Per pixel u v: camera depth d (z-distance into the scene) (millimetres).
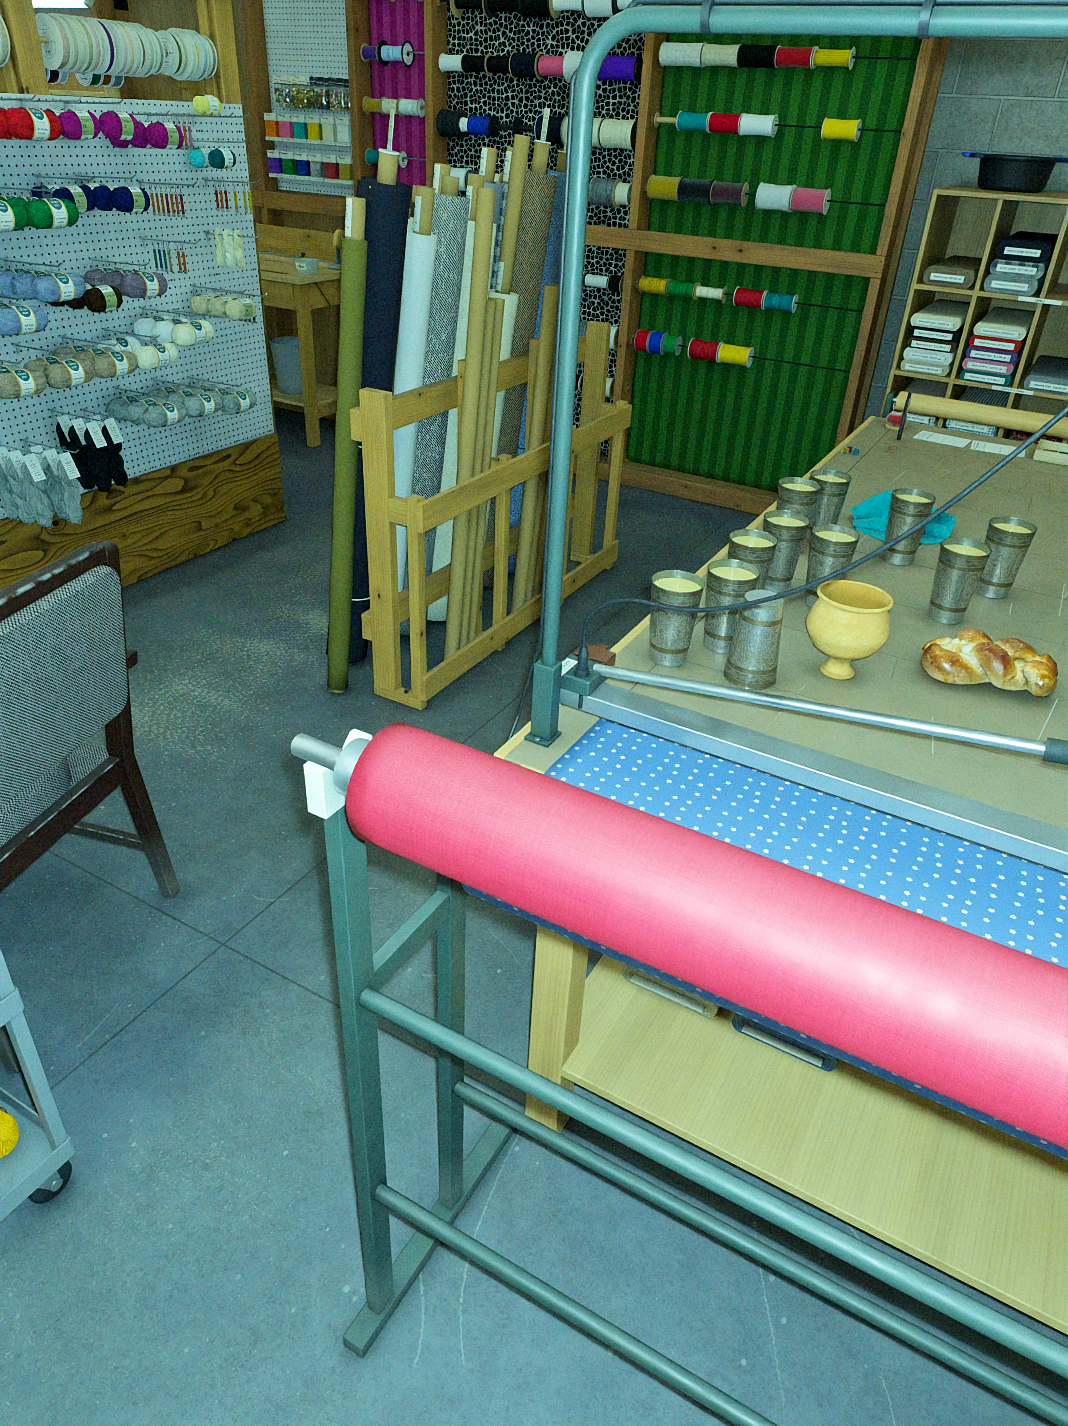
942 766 1393
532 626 3698
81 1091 1890
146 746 2899
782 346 4579
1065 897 1163
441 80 4775
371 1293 1513
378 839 918
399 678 3163
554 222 3391
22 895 2341
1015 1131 944
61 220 2878
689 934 767
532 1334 1552
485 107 4776
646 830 814
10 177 2981
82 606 1787
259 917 2315
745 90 4178
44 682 1748
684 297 4705
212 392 3618
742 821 1258
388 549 2897
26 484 3136
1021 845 1139
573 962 1588
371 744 912
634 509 4861
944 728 1156
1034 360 4395
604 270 4843
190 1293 1581
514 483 3191
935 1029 690
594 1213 1728
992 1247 1483
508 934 2305
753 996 760
